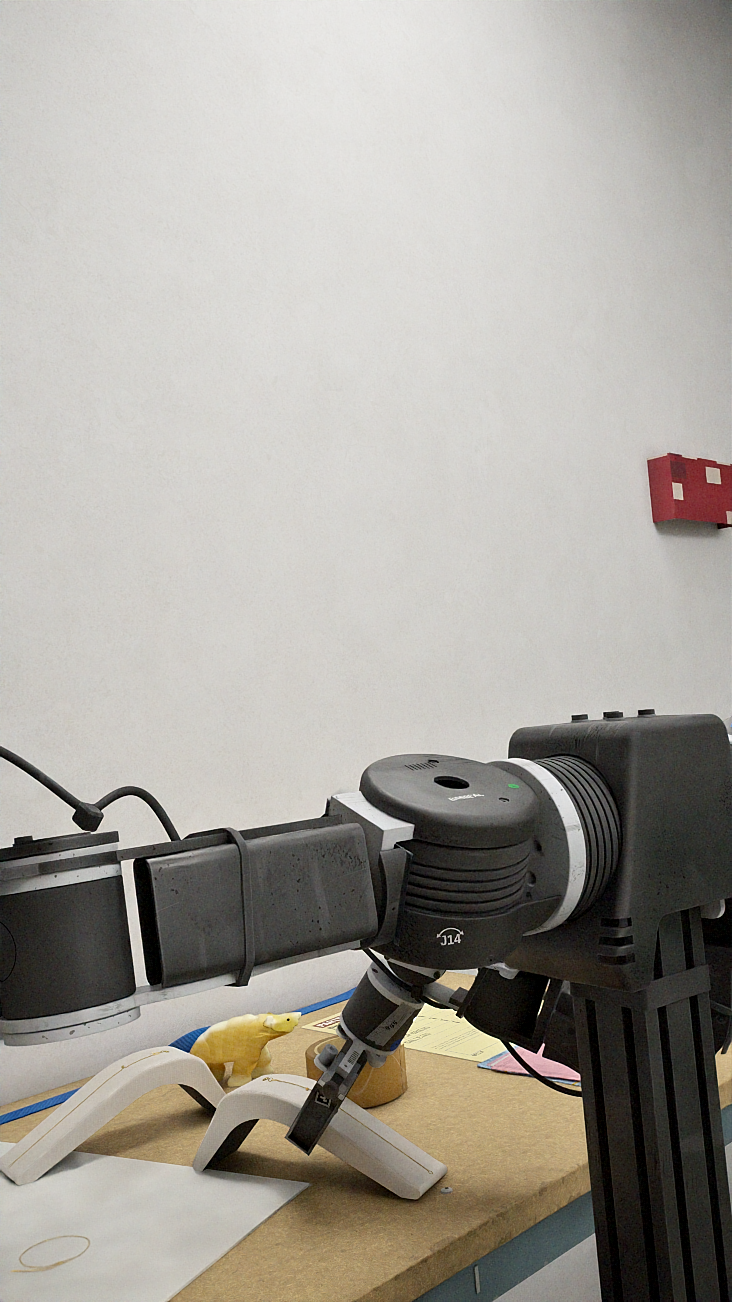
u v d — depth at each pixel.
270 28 1.685
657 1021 0.684
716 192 2.627
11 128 1.369
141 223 1.488
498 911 0.601
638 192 2.382
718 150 2.652
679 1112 0.687
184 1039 1.369
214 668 1.501
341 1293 0.780
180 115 1.551
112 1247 0.874
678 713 2.300
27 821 1.297
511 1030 0.899
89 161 1.441
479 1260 0.911
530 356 2.062
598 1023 0.709
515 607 1.962
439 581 1.830
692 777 0.685
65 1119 1.060
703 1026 0.708
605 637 2.144
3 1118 1.194
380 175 1.824
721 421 2.543
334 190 1.746
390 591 1.748
